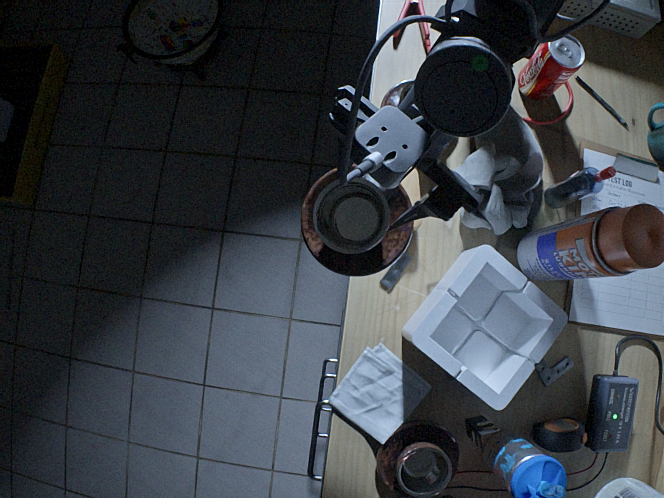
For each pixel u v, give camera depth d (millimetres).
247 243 1515
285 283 1503
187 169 1540
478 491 576
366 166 258
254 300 1498
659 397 567
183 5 1465
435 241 608
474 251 537
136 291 1502
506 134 609
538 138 621
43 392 1469
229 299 1498
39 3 1619
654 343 585
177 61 1384
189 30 1483
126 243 1517
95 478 1440
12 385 1471
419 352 594
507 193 599
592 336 594
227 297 1499
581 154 615
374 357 589
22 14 1616
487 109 236
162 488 1438
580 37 637
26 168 1443
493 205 567
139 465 1446
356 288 602
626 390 543
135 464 1446
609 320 591
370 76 1568
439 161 358
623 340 585
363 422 581
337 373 595
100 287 1503
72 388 1471
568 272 479
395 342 596
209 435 1457
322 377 925
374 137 276
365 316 599
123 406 1465
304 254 1511
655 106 561
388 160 275
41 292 1502
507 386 511
